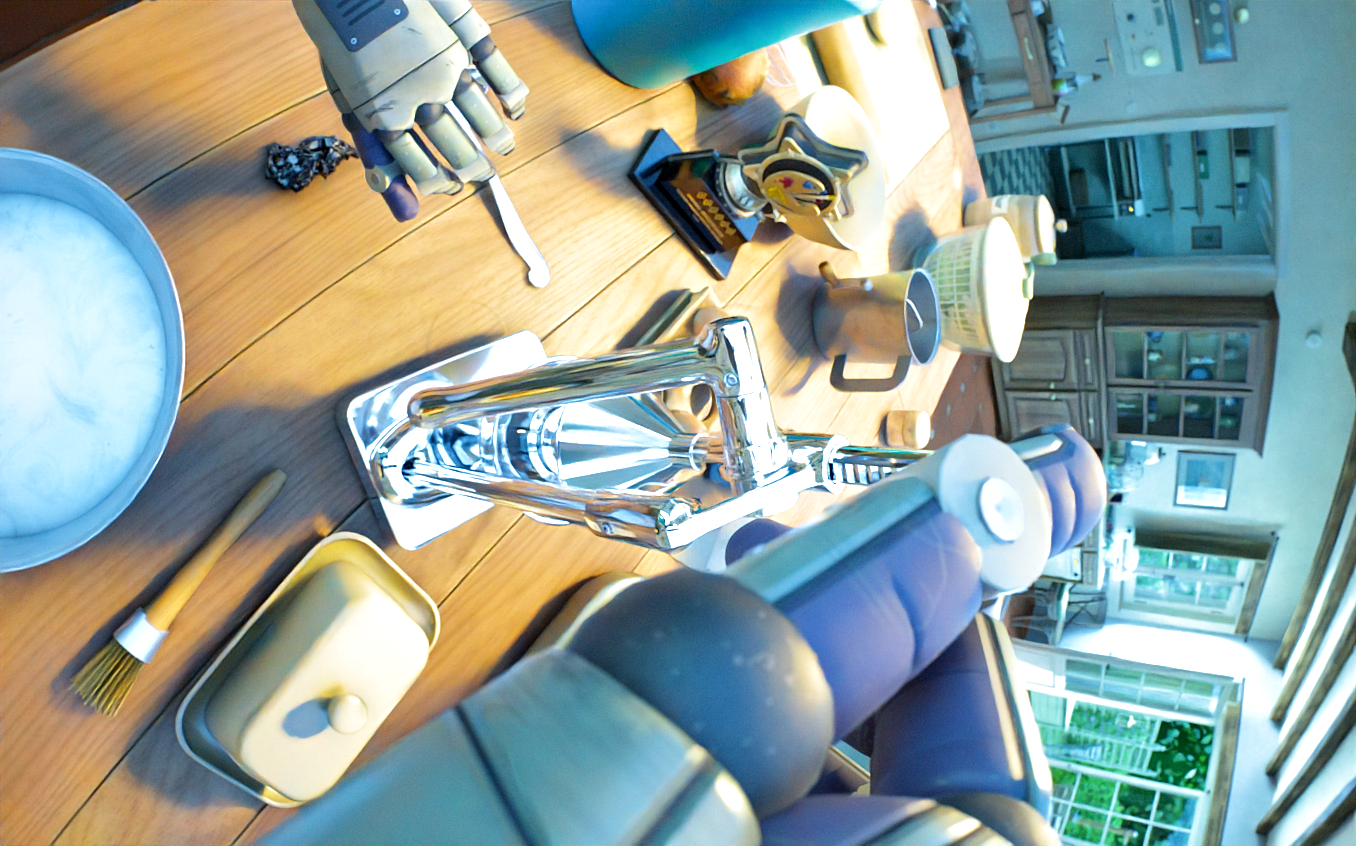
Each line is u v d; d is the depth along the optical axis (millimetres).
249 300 335
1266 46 2289
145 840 278
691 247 634
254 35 305
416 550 437
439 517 423
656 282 605
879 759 57
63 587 255
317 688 322
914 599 51
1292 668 3848
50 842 230
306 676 318
